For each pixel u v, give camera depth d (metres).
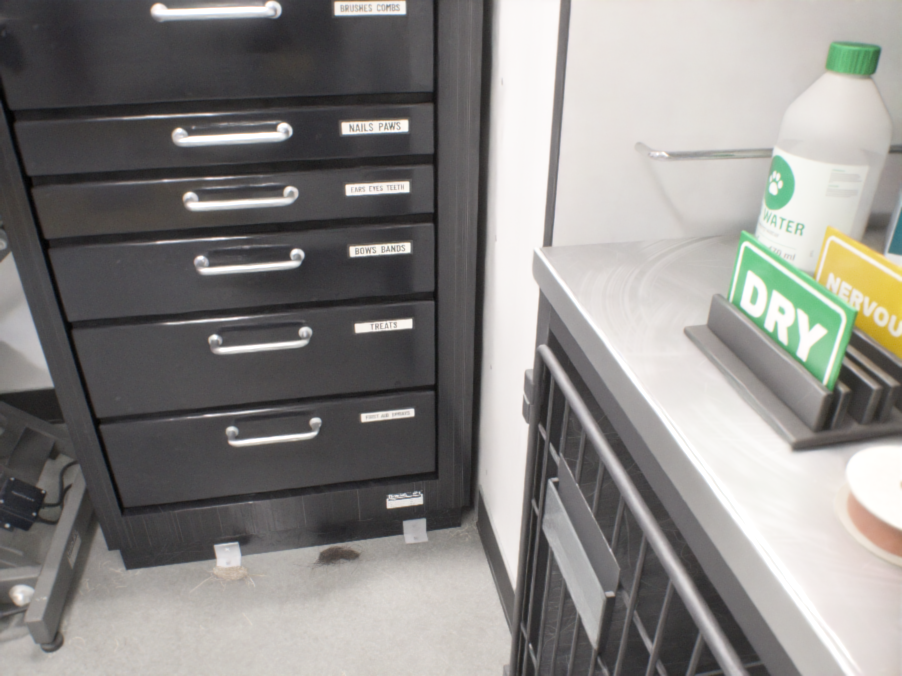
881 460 0.327
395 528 1.280
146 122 0.867
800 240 0.509
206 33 0.831
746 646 0.955
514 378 0.975
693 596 0.373
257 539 1.229
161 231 0.953
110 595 1.160
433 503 1.267
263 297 1.013
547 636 0.852
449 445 1.209
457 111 0.934
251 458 1.146
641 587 0.842
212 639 1.093
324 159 0.936
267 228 0.981
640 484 0.753
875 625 0.272
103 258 0.939
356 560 1.238
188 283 0.980
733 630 0.928
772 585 0.297
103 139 0.866
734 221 0.617
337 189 0.957
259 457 1.149
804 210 0.499
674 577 0.387
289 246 0.983
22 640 1.079
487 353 1.124
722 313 0.443
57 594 1.082
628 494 0.442
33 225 0.895
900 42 0.564
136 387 1.043
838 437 0.368
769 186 0.523
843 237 0.425
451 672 1.052
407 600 1.166
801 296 0.378
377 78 0.897
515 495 1.029
